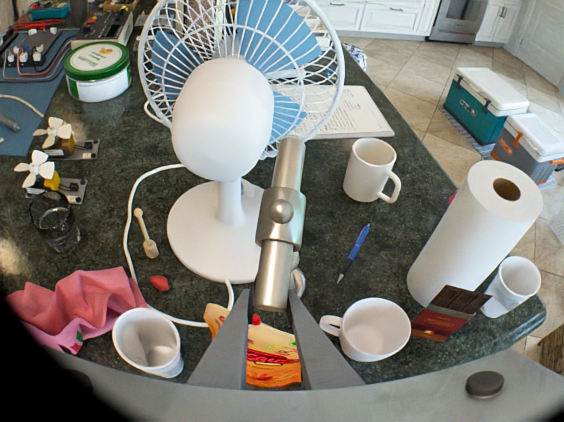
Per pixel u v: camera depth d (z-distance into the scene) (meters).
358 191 0.631
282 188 0.154
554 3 3.963
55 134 0.522
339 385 0.066
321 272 0.496
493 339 0.408
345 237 0.567
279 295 0.124
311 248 0.534
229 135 0.297
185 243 0.461
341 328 0.350
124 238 0.444
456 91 2.747
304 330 0.103
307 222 0.580
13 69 0.709
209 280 0.437
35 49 0.742
